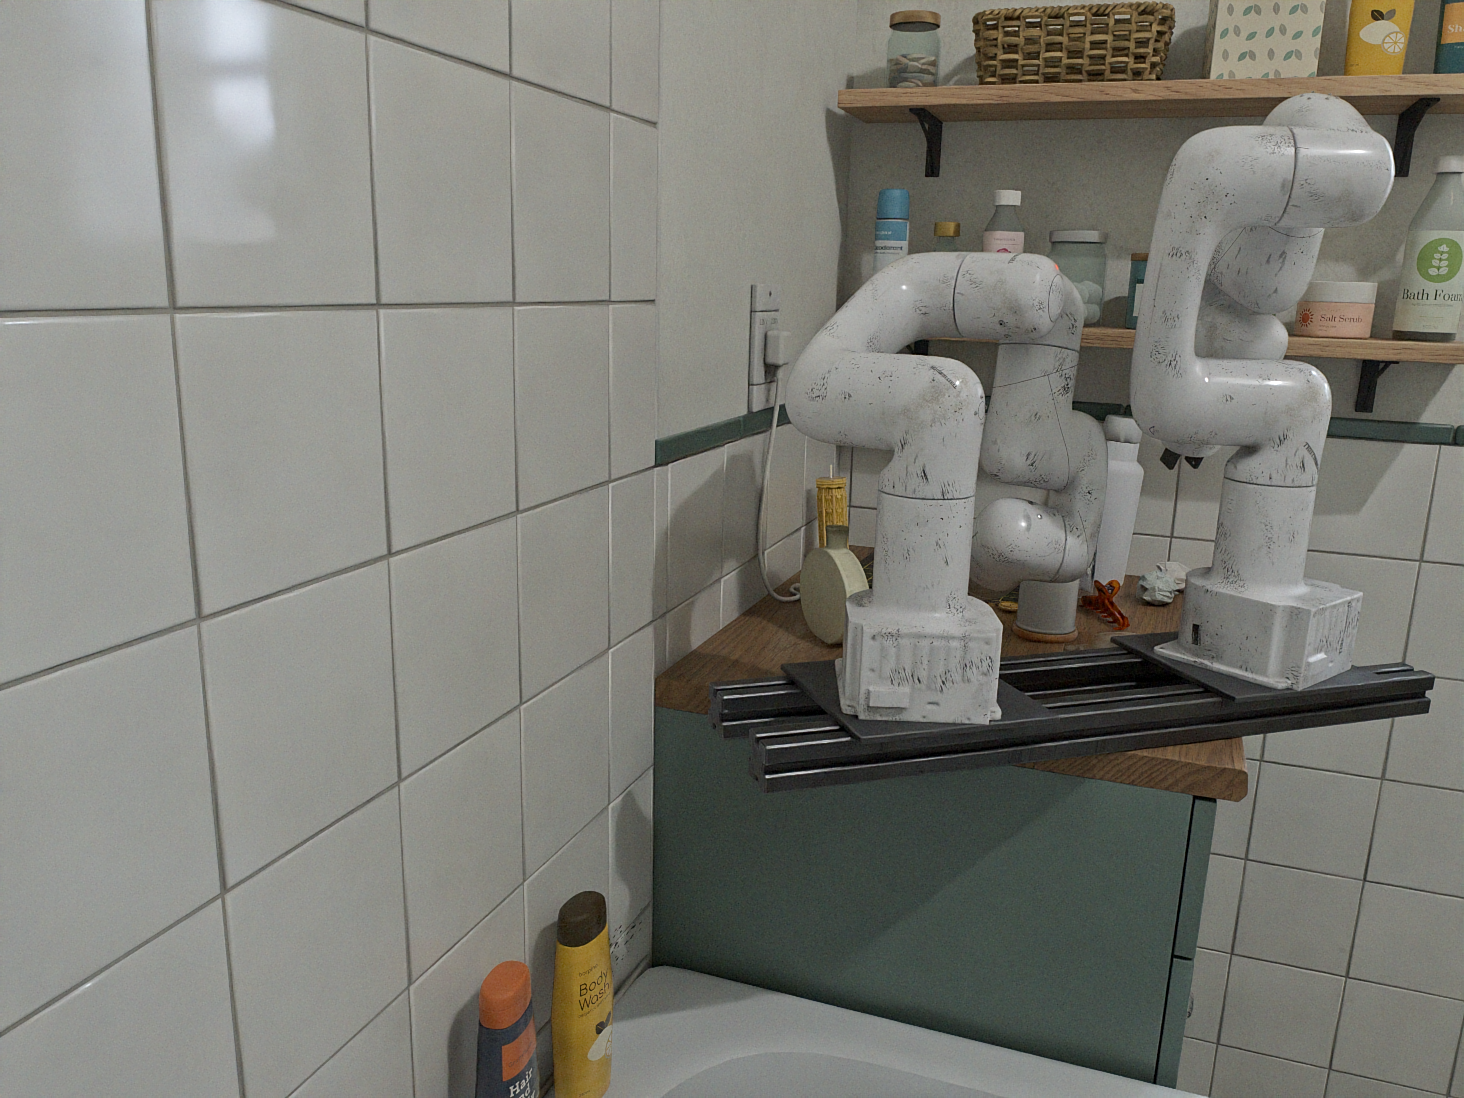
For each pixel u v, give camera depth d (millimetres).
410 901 767
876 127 1591
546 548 892
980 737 920
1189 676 1032
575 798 988
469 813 827
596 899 943
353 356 654
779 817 1106
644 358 1024
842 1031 1072
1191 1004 1300
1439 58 1269
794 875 1114
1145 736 974
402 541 716
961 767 921
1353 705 1050
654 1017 1085
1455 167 1280
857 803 1073
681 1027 1071
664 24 1006
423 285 708
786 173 1360
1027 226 1548
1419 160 1372
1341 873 1572
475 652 811
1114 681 1097
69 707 501
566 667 946
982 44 1398
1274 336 1108
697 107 1093
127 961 546
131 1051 554
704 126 1114
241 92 555
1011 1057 1041
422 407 721
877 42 1566
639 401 1023
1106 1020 1031
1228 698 986
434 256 716
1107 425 1478
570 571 934
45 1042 506
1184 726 988
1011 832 1025
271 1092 654
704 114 1111
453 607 779
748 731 977
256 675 608
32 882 492
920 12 1437
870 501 1701
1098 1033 1036
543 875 946
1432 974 1557
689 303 1126
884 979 1103
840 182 1580
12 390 459
